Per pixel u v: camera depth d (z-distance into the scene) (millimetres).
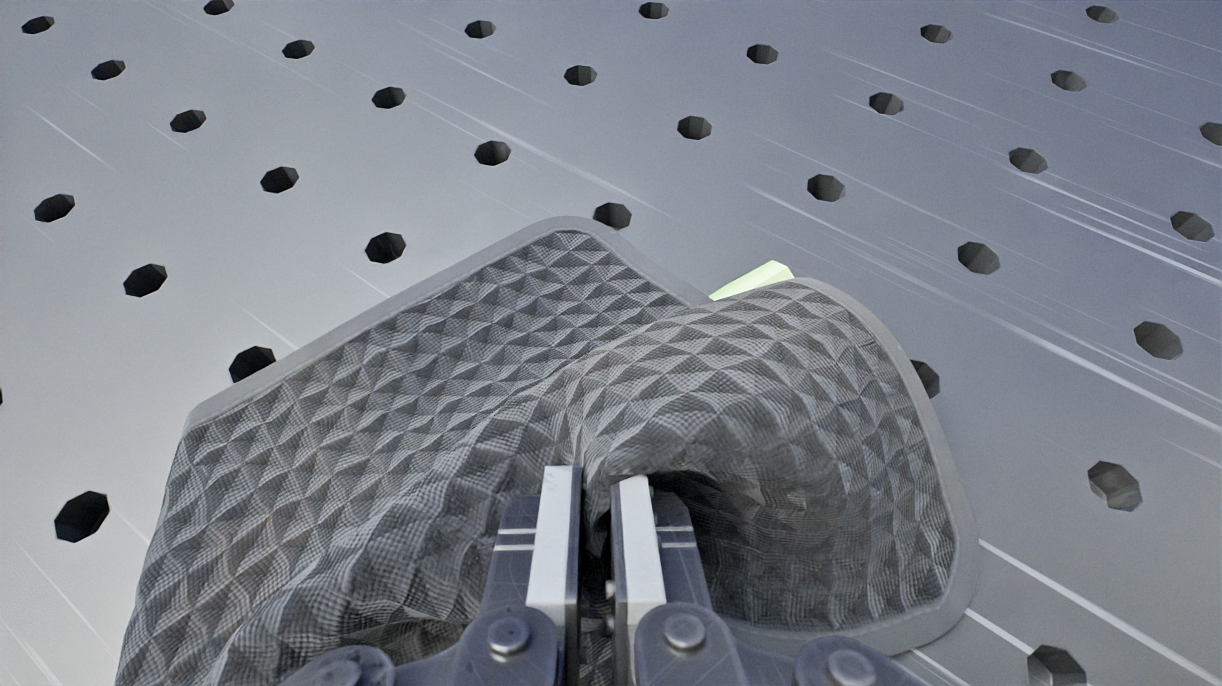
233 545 136
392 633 116
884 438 132
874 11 250
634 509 100
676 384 121
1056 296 178
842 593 131
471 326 171
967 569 137
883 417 134
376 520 113
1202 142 210
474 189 201
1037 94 223
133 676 119
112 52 240
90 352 171
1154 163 205
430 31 245
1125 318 174
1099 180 201
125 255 188
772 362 125
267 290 181
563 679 78
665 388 120
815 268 184
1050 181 201
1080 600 137
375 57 237
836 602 131
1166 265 183
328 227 193
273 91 227
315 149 211
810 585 131
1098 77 228
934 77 228
